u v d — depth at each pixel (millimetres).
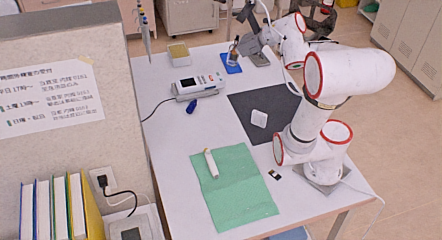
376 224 2142
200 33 3482
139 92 1691
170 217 1252
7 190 1095
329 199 1331
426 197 2289
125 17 3118
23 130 965
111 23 846
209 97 1688
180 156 1440
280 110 1642
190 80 1666
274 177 1382
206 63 1867
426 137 2658
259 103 1668
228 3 2420
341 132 1255
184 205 1288
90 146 1090
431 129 2719
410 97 2967
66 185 1065
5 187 1084
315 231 2095
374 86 884
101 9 883
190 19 3251
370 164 2458
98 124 1043
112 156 1151
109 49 894
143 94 1682
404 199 2272
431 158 2518
